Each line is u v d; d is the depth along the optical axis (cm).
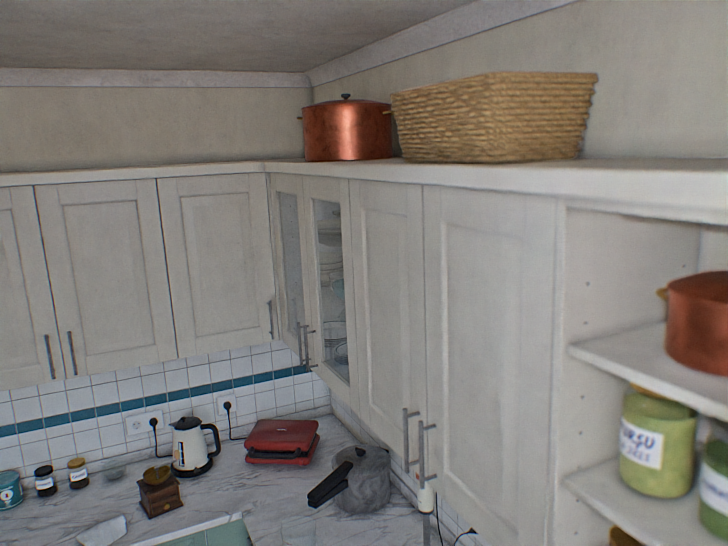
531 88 102.3
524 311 96.1
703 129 97.9
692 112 99.3
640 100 108.3
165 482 224.3
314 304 197.9
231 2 131.8
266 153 261.2
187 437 243.7
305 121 182.5
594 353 85.1
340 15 149.4
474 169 100.2
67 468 247.6
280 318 243.8
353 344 169.5
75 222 203.8
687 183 64.2
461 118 110.0
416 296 129.9
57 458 246.2
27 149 221.3
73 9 132.1
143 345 222.3
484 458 113.5
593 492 90.3
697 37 96.7
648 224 92.6
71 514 223.6
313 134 179.8
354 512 215.8
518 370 100.9
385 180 132.1
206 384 268.2
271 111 258.6
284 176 210.0
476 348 110.8
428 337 127.4
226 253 228.8
